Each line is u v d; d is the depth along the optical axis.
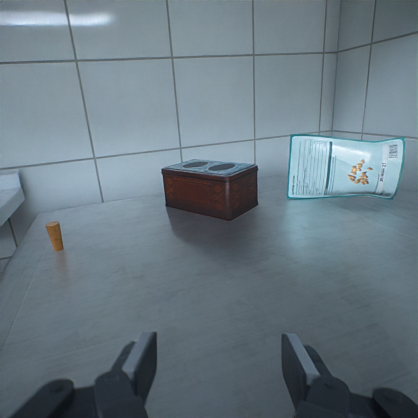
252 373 0.228
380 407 0.095
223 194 0.510
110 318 0.300
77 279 0.374
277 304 0.302
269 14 0.690
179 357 0.247
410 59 0.592
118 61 0.623
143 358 0.127
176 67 0.662
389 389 0.103
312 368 0.118
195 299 0.319
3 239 0.655
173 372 0.234
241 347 0.253
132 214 0.588
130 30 0.614
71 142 0.640
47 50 0.581
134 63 0.634
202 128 0.720
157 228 0.512
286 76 0.747
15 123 0.599
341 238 0.428
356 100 0.734
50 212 0.637
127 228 0.521
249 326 0.275
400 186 0.658
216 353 0.249
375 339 0.251
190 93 0.687
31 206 0.653
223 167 0.556
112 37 0.608
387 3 0.619
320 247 0.407
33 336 0.283
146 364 0.132
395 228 0.446
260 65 0.718
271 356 0.242
